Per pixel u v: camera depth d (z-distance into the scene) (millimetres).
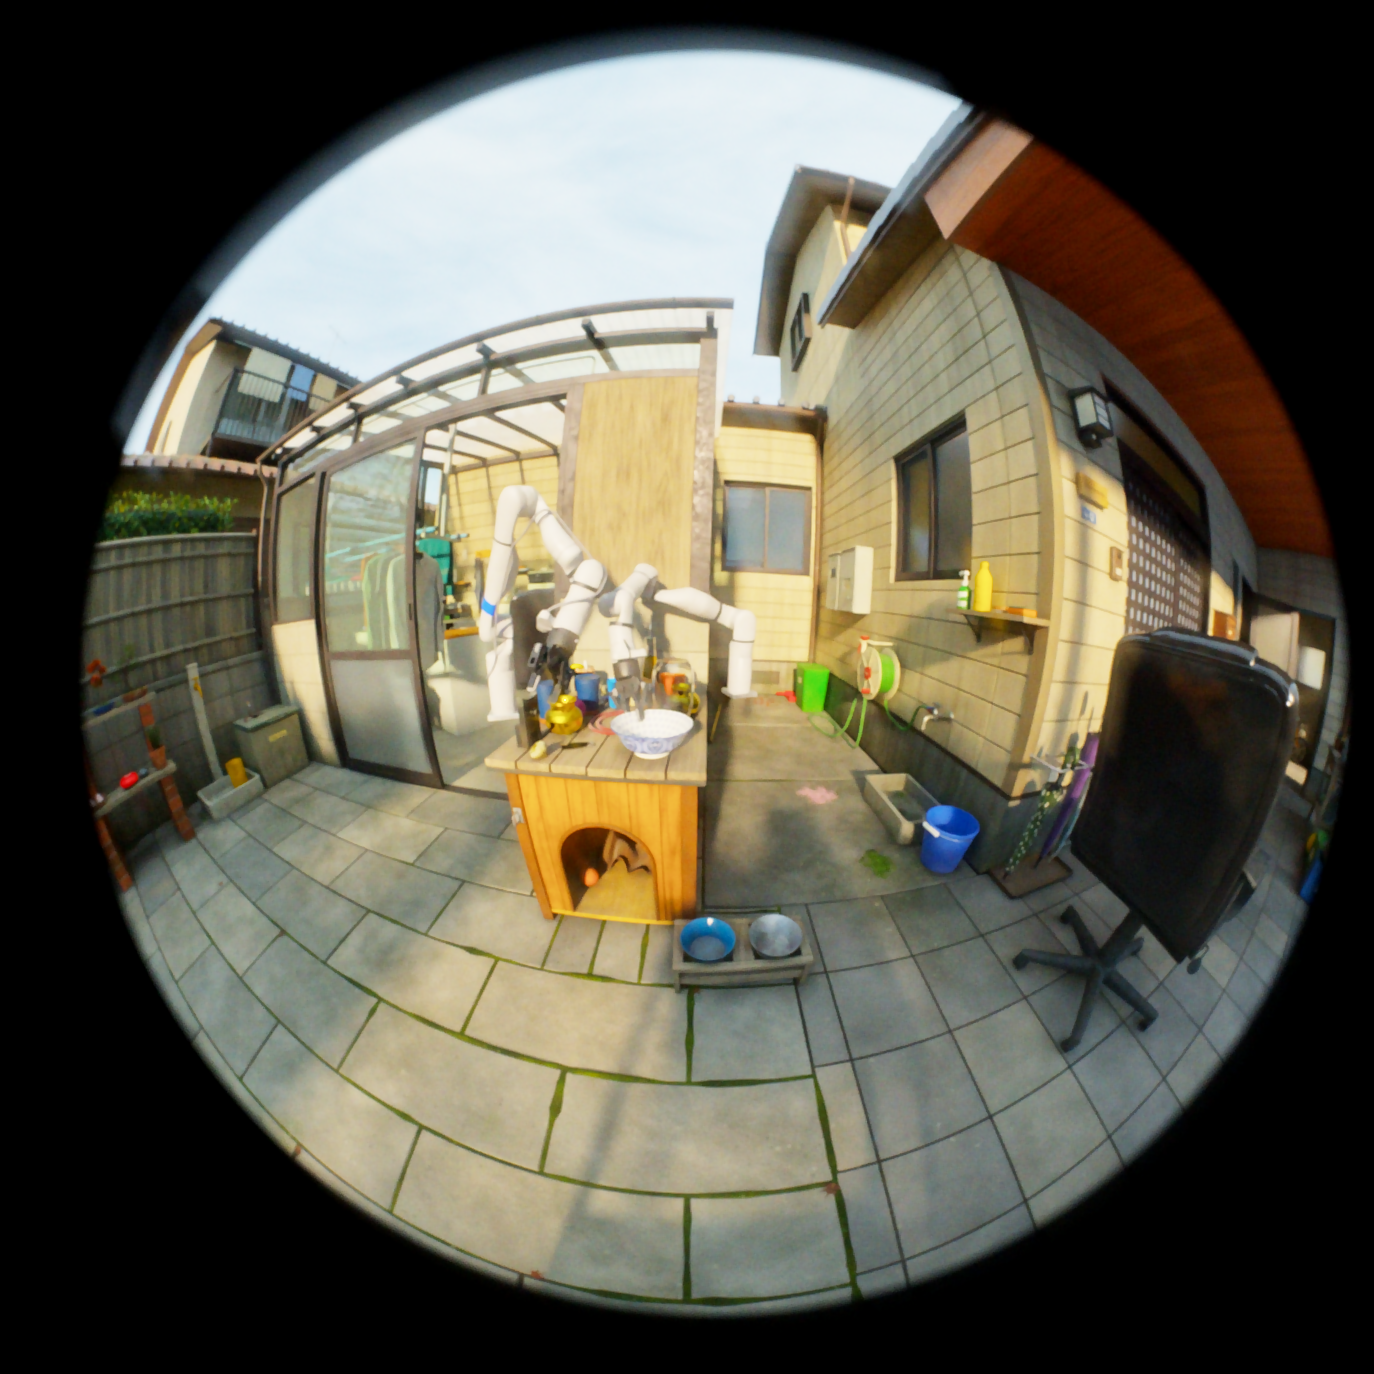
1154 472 727
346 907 723
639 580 1117
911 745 1846
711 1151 331
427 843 1208
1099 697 973
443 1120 244
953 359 1075
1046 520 846
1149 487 764
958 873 1179
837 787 1962
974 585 1308
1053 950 675
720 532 3499
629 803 874
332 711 1545
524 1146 263
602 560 1382
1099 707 984
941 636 1584
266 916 461
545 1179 196
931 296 1006
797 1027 660
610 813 881
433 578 1834
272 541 1191
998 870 1136
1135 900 349
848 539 2775
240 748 1034
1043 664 935
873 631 2378
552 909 972
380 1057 315
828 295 1640
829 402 2872
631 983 794
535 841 905
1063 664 934
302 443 1043
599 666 1487
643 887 1122
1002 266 505
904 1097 403
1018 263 443
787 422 3205
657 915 967
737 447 3278
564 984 751
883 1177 207
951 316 948
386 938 692
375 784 1539
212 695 860
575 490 1305
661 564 1393
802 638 3779
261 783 1049
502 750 848
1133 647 437
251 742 1022
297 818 1023
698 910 1099
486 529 3389
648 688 950
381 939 678
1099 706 983
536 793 865
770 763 2271
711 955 806
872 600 2382
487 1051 480
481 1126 274
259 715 1185
